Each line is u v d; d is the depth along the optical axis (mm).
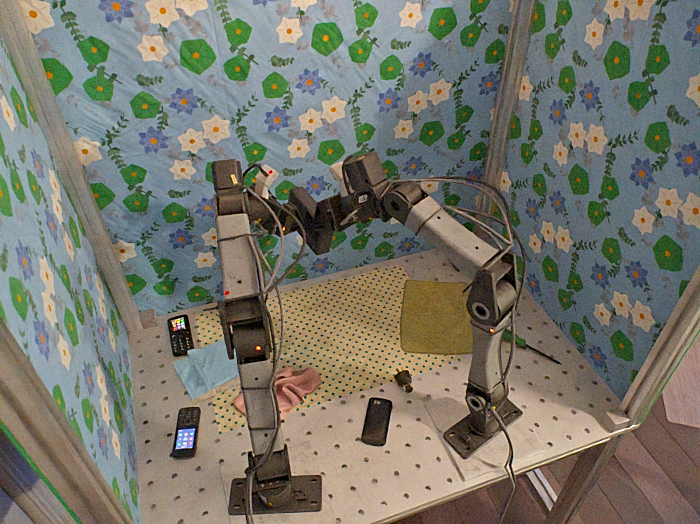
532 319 1507
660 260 1095
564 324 1454
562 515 1581
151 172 1250
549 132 1330
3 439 1428
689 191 994
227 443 1236
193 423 1259
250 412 1015
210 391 1335
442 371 1379
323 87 1260
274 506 1096
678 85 965
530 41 1319
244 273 958
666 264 1083
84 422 888
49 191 1021
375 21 1202
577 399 1314
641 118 1058
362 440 1229
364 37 1217
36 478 1574
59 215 1051
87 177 1207
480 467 1175
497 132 1474
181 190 1305
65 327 911
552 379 1357
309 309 1541
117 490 987
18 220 805
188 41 1099
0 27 945
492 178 1569
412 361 1402
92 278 1206
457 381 1356
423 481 1165
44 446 652
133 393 1338
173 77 1133
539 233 1466
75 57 1049
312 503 1121
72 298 999
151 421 1280
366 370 1382
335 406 1305
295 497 1120
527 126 1407
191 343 1432
